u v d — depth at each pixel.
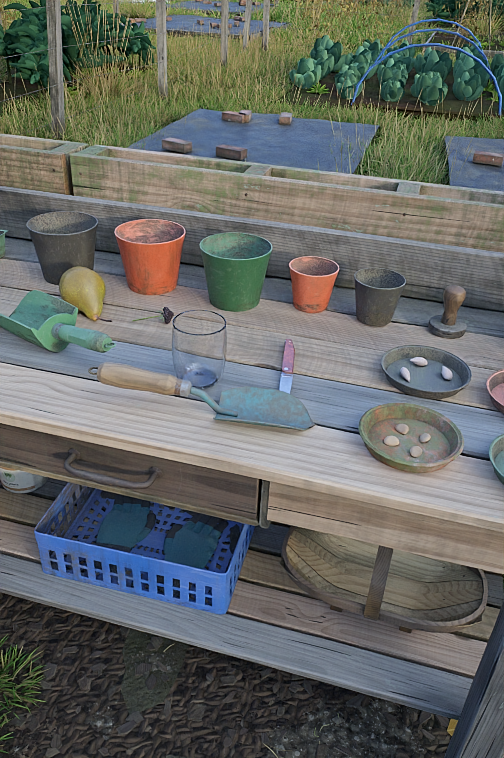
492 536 0.833
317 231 1.264
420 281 1.257
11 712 1.377
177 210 1.328
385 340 1.144
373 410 0.920
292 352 1.062
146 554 1.409
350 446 0.890
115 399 0.954
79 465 0.975
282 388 0.984
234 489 0.914
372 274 1.201
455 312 1.147
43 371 1.010
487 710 1.004
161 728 1.361
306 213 1.323
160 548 1.424
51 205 1.392
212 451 0.864
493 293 1.229
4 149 1.435
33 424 0.915
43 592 1.321
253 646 1.239
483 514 0.790
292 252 1.299
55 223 1.300
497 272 1.207
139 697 1.416
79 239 1.214
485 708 1.003
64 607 1.303
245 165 1.419
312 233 1.268
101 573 1.361
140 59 9.306
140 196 1.404
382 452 0.841
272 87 7.308
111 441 0.891
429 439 0.884
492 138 6.067
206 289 1.290
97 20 7.486
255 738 1.351
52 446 0.970
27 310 1.124
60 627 1.553
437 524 0.846
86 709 1.389
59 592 1.323
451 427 0.896
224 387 0.992
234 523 1.496
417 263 1.241
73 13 6.990
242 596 1.336
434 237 1.278
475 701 1.023
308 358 1.075
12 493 1.556
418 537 0.866
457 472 0.854
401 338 1.151
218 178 1.336
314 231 1.265
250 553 1.433
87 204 1.367
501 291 1.223
